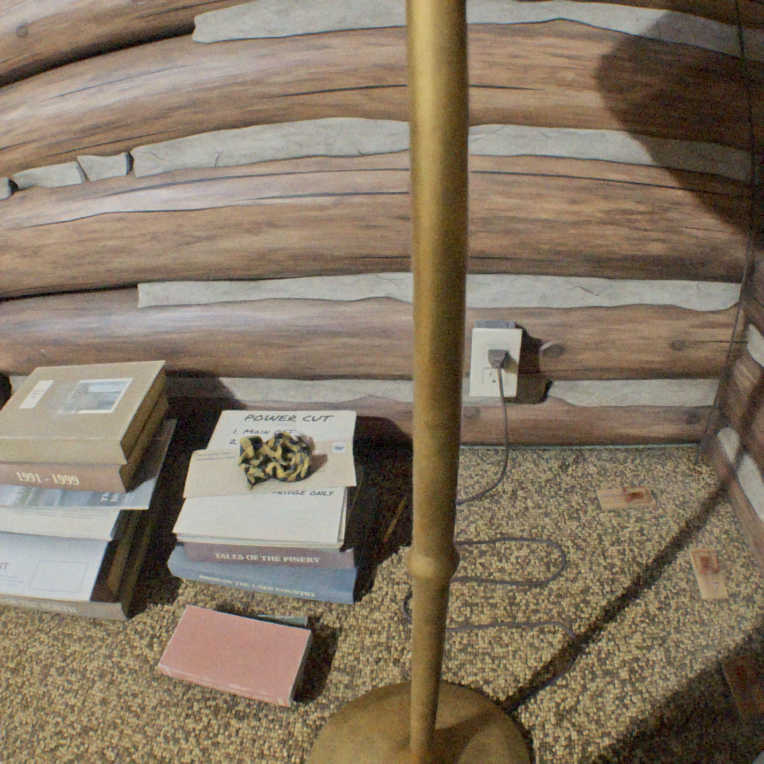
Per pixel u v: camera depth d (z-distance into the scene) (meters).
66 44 0.693
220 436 0.878
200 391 1.016
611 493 0.907
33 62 0.717
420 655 0.372
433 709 0.423
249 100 0.724
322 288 0.908
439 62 0.183
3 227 0.845
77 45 0.700
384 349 0.916
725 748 0.491
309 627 0.722
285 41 0.685
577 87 0.674
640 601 0.717
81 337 0.958
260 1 0.662
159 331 0.941
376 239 0.816
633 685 0.602
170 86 0.713
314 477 0.790
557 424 0.973
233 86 0.712
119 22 0.671
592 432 0.975
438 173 0.205
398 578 0.794
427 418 0.265
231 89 0.714
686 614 0.683
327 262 0.857
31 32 0.658
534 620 0.713
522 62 0.666
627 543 0.815
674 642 0.647
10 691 0.584
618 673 0.622
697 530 0.818
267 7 0.668
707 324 0.848
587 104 0.689
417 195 0.215
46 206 0.832
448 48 0.181
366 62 0.686
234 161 0.793
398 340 0.908
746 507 0.808
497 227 0.788
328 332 0.914
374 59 0.683
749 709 0.524
